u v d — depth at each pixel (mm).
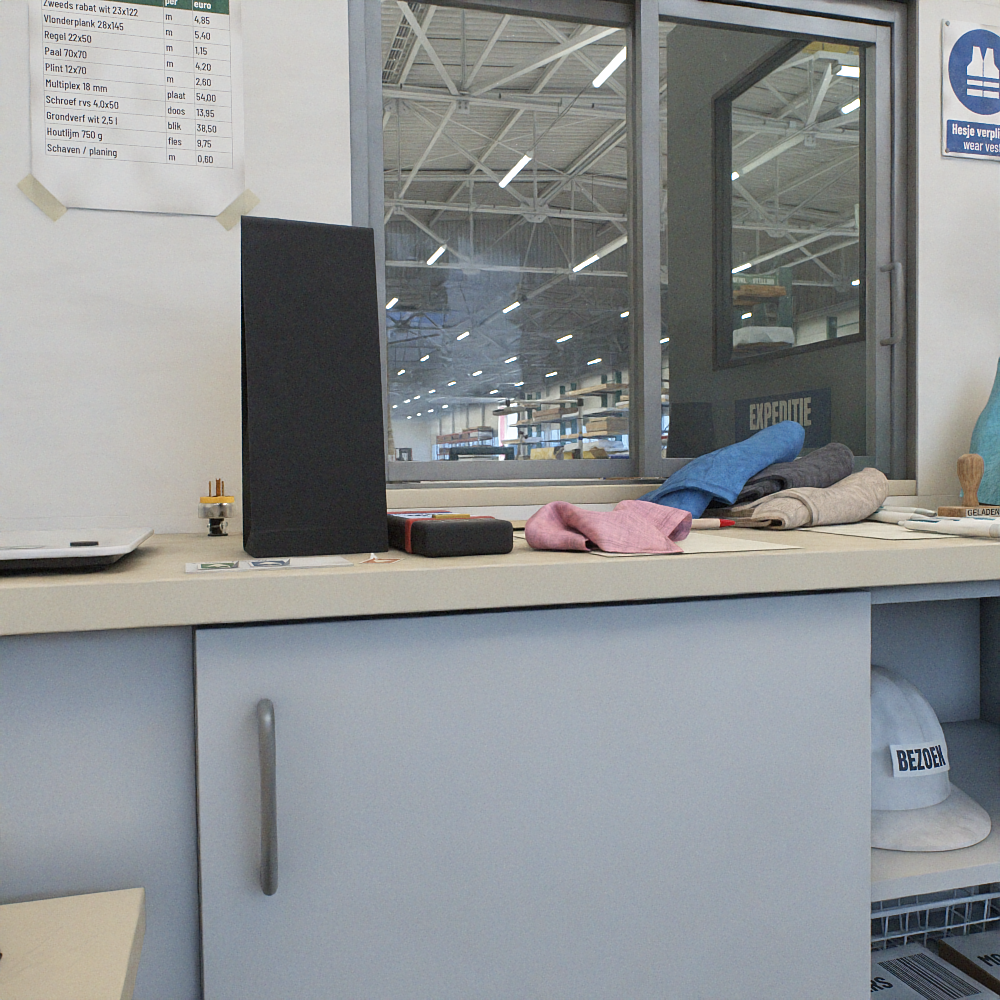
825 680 722
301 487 719
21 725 583
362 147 1057
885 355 1262
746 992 710
